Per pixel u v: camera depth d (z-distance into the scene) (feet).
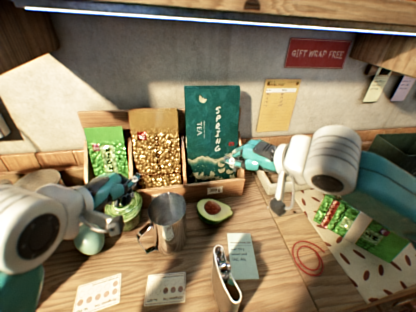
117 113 1.630
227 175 1.996
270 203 0.816
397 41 1.545
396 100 2.376
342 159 0.695
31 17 1.144
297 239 1.672
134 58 1.577
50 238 0.591
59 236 0.628
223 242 1.605
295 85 2.014
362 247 1.635
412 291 1.469
